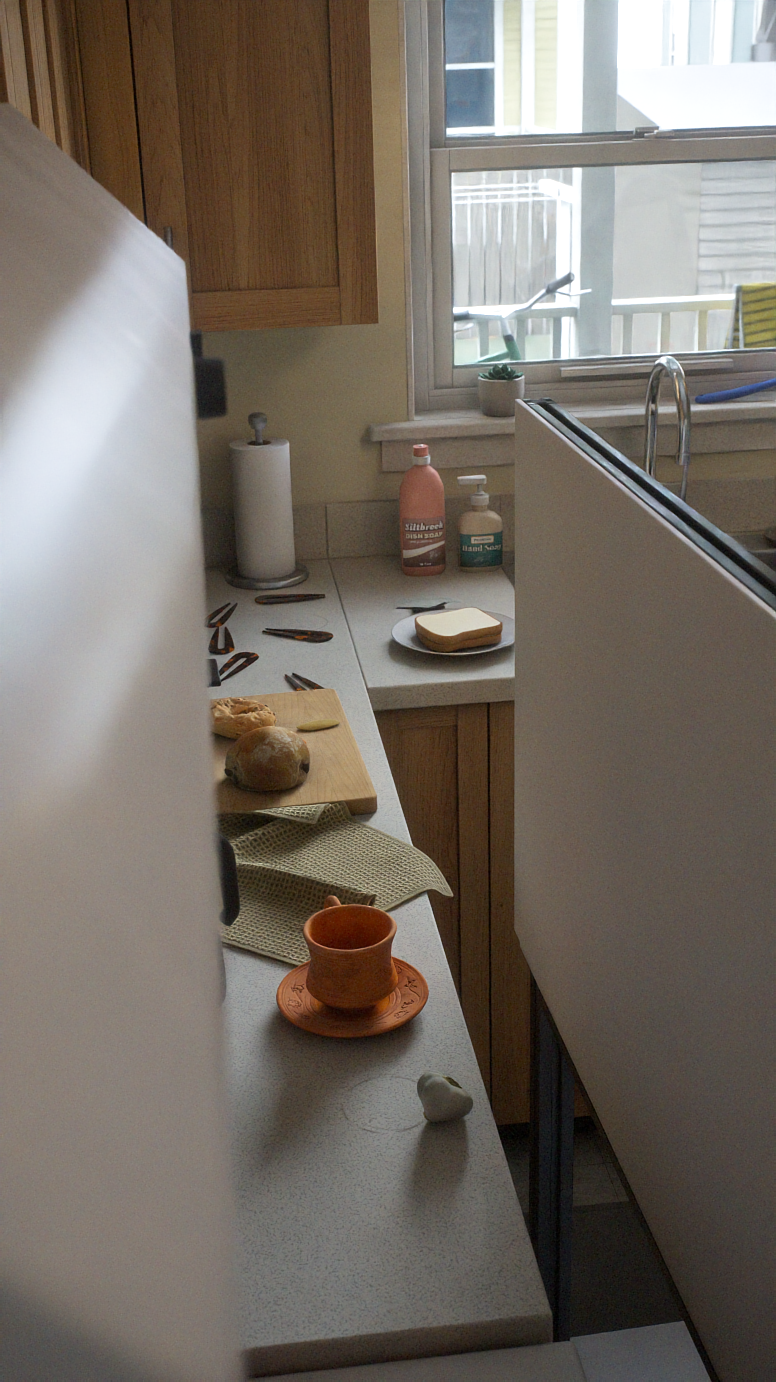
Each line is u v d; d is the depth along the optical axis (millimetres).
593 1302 2365
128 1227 134
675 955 1196
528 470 1522
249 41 2238
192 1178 147
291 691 2251
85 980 161
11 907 161
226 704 2075
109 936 172
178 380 504
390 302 2695
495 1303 1144
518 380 2755
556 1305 1940
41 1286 120
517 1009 2535
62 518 284
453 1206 1241
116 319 506
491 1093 2594
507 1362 1113
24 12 1509
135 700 238
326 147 2304
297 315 2382
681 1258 1250
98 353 436
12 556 247
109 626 256
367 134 2298
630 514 1210
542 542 1492
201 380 657
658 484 1238
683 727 1130
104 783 204
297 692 2188
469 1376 1102
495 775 2372
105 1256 128
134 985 168
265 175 2308
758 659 975
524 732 1640
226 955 1597
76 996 157
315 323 2390
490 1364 1112
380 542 2832
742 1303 1113
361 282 2375
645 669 1207
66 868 177
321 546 2821
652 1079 1287
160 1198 141
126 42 2210
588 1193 2605
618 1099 1398
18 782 185
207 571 2787
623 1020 1358
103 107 2238
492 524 2702
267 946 1604
